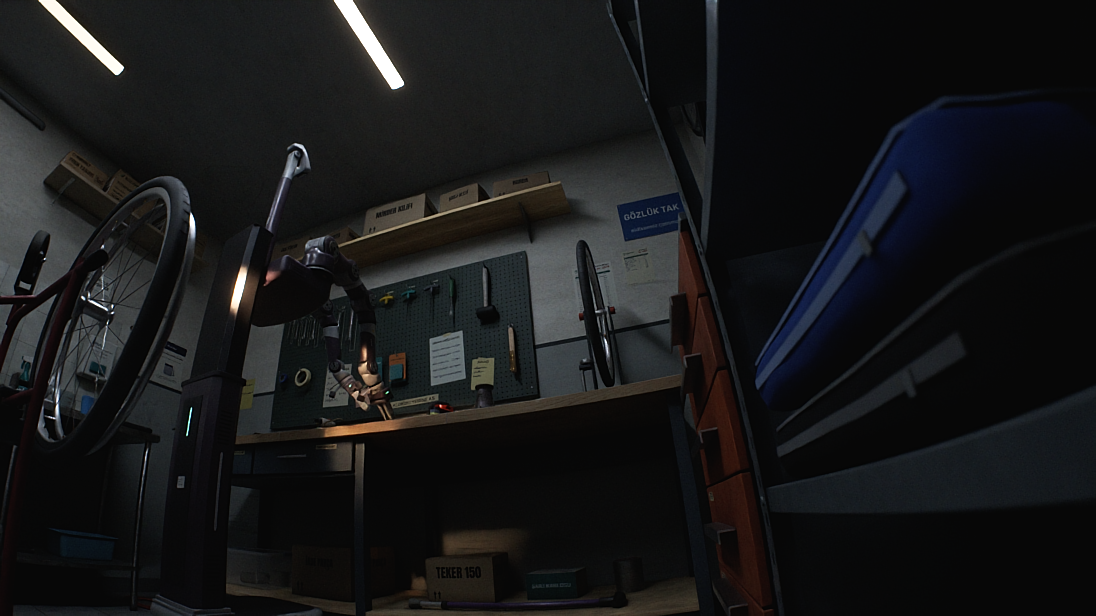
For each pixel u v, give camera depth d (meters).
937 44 0.302
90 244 0.737
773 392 0.429
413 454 1.983
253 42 1.764
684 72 0.744
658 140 2.556
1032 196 0.126
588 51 2.097
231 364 1.117
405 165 2.706
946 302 0.153
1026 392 0.112
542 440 1.870
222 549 0.904
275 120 2.219
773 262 0.676
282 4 1.631
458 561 1.535
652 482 1.786
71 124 1.812
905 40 0.304
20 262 1.516
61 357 0.684
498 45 2.027
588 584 1.672
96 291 1.990
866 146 0.436
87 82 1.631
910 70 0.334
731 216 0.553
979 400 0.136
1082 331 0.097
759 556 0.525
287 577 1.715
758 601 0.515
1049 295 0.106
